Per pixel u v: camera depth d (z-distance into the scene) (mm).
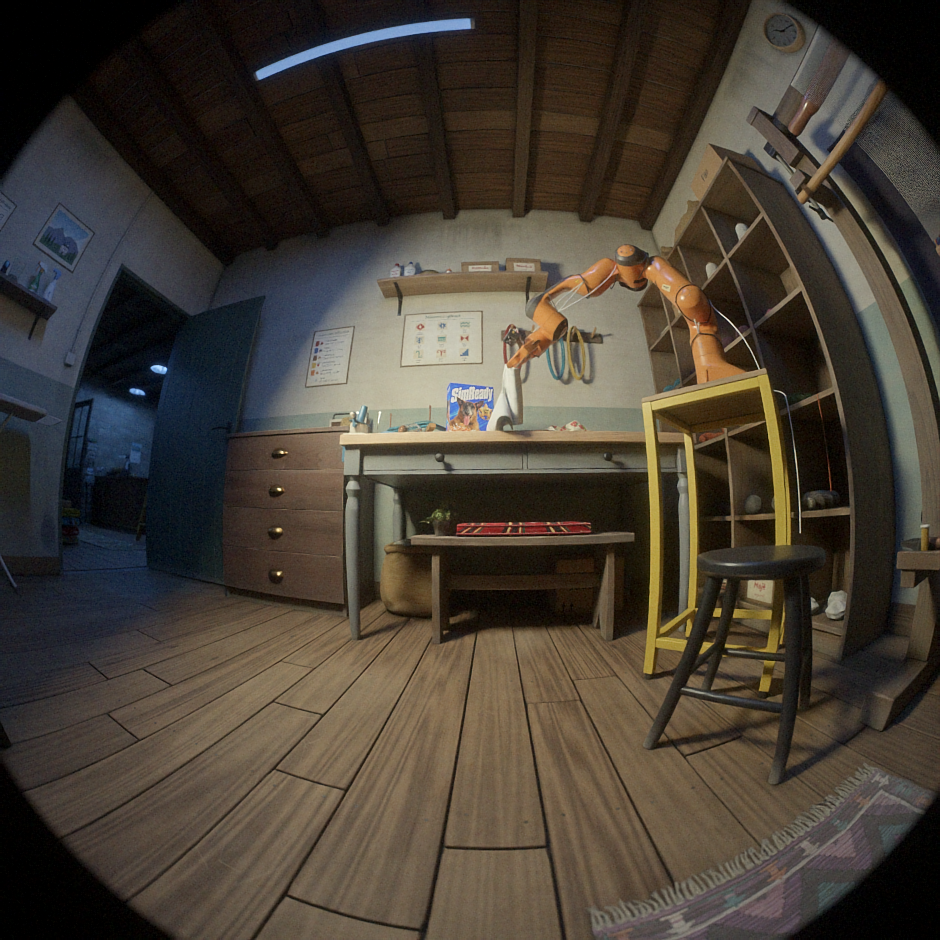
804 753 280
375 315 2157
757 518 1047
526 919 141
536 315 1226
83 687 310
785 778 249
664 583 1843
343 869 206
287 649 997
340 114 1184
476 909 162
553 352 2068
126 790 146
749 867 110
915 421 328
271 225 2122
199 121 843
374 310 2163
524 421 2015
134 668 524
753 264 1014
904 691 181
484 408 1614
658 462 888
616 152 1577
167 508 1806
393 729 615
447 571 1441
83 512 3400
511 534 1246
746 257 989
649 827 275
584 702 732
